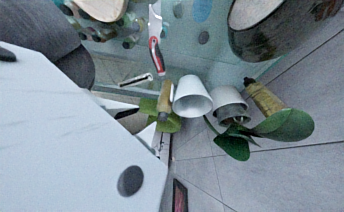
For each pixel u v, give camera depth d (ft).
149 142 0.188
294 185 0.632
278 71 0.826
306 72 0.654
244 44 0.427
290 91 0.725
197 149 2.348
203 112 0.922
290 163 0.666
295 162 0.643
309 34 0.356
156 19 0.571
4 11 0.319
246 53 0.475
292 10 0.290
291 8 0.287
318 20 0.317
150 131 0.232
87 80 0.701
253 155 0.935
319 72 0.597
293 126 0.435
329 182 0.507
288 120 0.439
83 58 0.649
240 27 0.387
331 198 0.494
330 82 0.550
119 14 0.532
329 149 0.521
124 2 0.494
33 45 0.379
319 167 0.545
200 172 2.006
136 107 0.304
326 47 0.584
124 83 1.110
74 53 0.602
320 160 0.545
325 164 0.527
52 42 0.445
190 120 3.354
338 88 0.522
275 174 0.741
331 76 0.550
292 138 0.468
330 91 0.546
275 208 0.711
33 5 0.397
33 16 0.389
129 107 0.260
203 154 1.991
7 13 0.324
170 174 6.144
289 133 0.460
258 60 0.507
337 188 0.482
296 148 0.648
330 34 0.576
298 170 0.624
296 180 0.626
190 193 2.377
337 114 0.513
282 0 0.283
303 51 0.685
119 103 0.236
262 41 0.383
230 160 1.223
